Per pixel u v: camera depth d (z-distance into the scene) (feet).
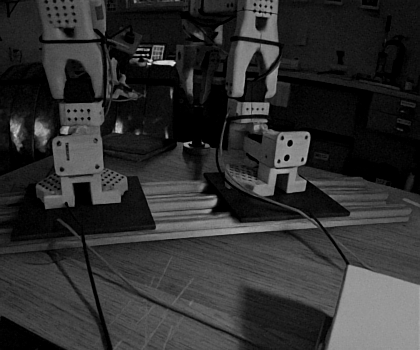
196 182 1.621
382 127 6.148
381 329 0.687
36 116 5.128
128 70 5.304
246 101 1.478
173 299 1.027
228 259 1.210
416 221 1.539
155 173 1.890
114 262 1.176
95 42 1.136
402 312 0.705
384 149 8.218
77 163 1.204
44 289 1.044
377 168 7.371
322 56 7.866
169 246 1.269
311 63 8.076
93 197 1.316
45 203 1.283
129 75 5.244
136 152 2.079
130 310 0.982
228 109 1.541
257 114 1.472
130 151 2.092
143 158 2.055
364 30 7.100
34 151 5.288
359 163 7.569
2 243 1.171
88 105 1.352
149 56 8.391
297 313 0.986
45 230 1.166
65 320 0.938
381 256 1.258
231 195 1.450
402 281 0.758
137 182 1.539
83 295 1.029
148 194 1.573
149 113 5.081
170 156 2.152
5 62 8.428
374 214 1.453
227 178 1.501
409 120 5.829
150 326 0.932
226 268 1.165
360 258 1.241
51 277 1.096
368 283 0.767
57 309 0.973
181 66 1.812
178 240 1.306
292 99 8.750
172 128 5.308
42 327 0.911
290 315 0.979
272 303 1.021
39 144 5.214
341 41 7.477
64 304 0.992
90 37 1.109
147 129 5.107
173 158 2.120
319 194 1.507
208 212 1.476
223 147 9.319
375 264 1.210
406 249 1.310
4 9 7.777
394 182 7.181
